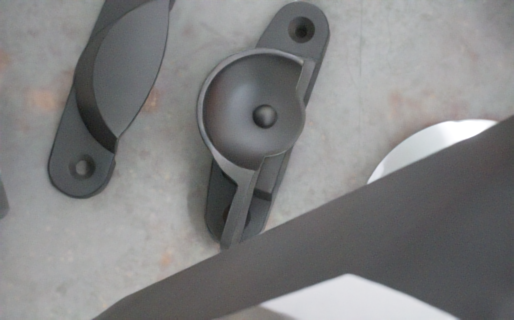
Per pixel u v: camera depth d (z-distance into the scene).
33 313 0.297
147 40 0.280
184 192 0.300
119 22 0.281
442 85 0.303
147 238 0.299
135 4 0.302
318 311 0.066
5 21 0.307
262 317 0.067
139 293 0.082
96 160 0.297
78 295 0.298
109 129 0.275
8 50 0.306
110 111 0.276
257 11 0.306
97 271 0.298
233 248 0.068
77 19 0.307
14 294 0.298
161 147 0.302
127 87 0.277
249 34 0.305
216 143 0.282
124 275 0.298
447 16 0.305
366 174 0.300
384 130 0.301
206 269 0.067
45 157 0.302
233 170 0.275
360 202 0.050
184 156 0.302
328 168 0.300
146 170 0.301
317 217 0.056
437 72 0.303
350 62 0.304
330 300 0.067
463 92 0.302
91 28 0.306
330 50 0.304
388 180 0.051
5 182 0.302
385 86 0.303
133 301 0.078
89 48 0.295
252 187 0.281
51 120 0.303
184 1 0.307
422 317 0.063
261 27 0.305
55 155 0.297
